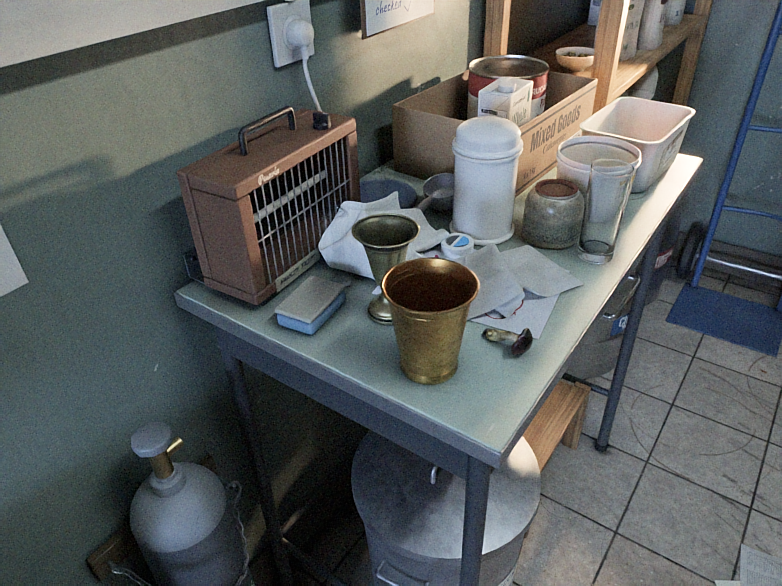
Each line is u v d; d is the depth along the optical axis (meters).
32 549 0.826
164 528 0.842
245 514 1.222
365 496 1.079
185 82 0.790
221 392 1.043
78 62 0.671
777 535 1.426
